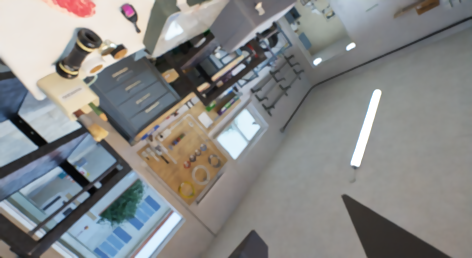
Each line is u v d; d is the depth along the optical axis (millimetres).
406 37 3261
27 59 345
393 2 3079
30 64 360
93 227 4865
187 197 2621
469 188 1289
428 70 2605
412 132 1984
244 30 720
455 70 2263
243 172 3246
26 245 820
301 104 4507
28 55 339
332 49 7316
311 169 2598
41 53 357
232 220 2809
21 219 1786
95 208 6753
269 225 2268
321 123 3409
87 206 1076
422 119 2028
